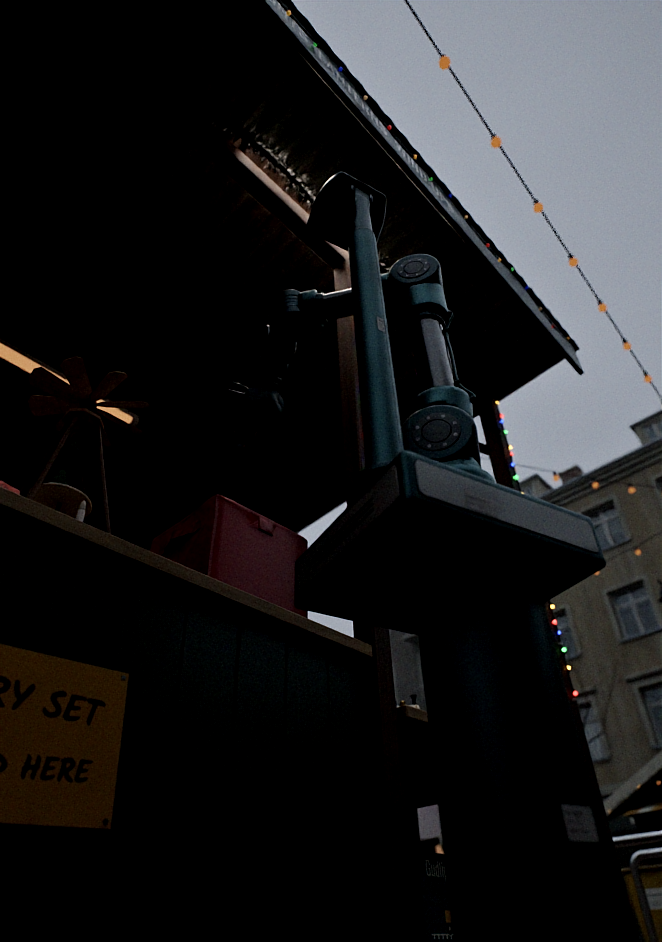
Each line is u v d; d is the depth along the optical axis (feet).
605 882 1.905
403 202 7.112
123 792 2.631
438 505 2.254
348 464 5.368
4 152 6.420
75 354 8.396
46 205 6.851
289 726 3.482
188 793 2.852
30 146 6.351
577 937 1.765
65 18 5.240
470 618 2.405
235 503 4.448
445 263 7.740
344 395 5.886
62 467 4.003
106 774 2.607
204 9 5.611
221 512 4.314
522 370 8.729
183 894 2.622
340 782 3.576
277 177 6.812
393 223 7.276
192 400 9.191
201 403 9.296
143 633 3.061
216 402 9.234
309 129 6.439
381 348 2.967
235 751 3.142
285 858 3.071
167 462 10.170
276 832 3.101
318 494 10.888
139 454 9.972
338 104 6.295
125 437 9.730
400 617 2.921
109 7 5.285
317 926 3.027
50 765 2.459
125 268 7.482
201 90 5.820
